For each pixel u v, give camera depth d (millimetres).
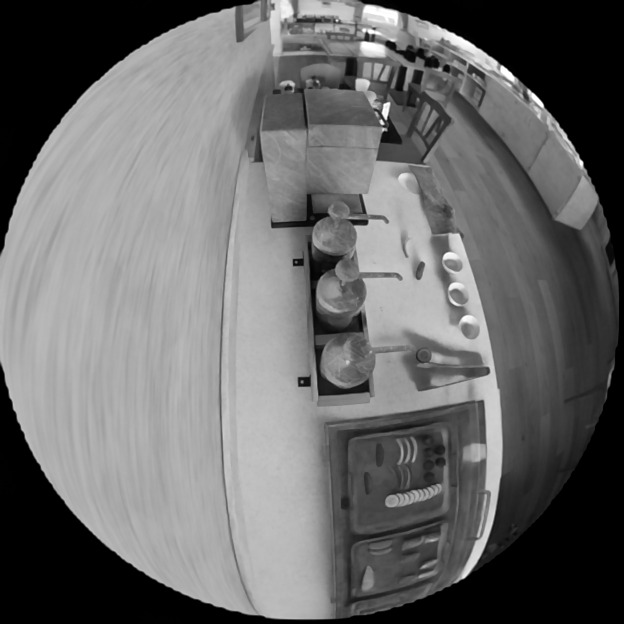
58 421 122
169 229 360
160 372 319
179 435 344
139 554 134
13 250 79
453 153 2337
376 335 688
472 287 742
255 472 563
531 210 2115
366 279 744
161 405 308
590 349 1544
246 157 852
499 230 1963
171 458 304
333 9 3480
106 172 192
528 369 1522
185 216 418
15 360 82
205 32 290
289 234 795
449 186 2121
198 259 487
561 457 1194
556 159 1559
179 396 367
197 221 478
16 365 82
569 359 1528
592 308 1712
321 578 441
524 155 2172
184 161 391
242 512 514
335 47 2006
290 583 431
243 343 677
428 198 844
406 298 725
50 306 134
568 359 1529
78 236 167
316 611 356
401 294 729
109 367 212
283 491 547
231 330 637
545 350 1569
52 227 129
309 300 655
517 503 1124
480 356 665
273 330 690
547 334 1616
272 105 535
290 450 585
